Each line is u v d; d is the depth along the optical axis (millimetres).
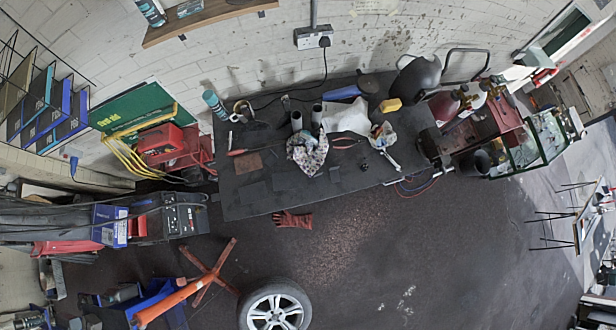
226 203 804
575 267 1220
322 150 821
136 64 557
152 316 599
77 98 461
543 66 1016
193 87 805
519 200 1640
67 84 396
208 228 1458
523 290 1284
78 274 1302
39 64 294
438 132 808
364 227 1615
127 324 386
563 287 1164
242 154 871
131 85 632
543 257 1379
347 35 751
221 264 1391
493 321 1217
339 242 1579
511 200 1646
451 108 1040
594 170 1724
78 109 462
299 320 1208
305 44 704
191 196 1338
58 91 374
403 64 1029
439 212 1640
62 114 380
